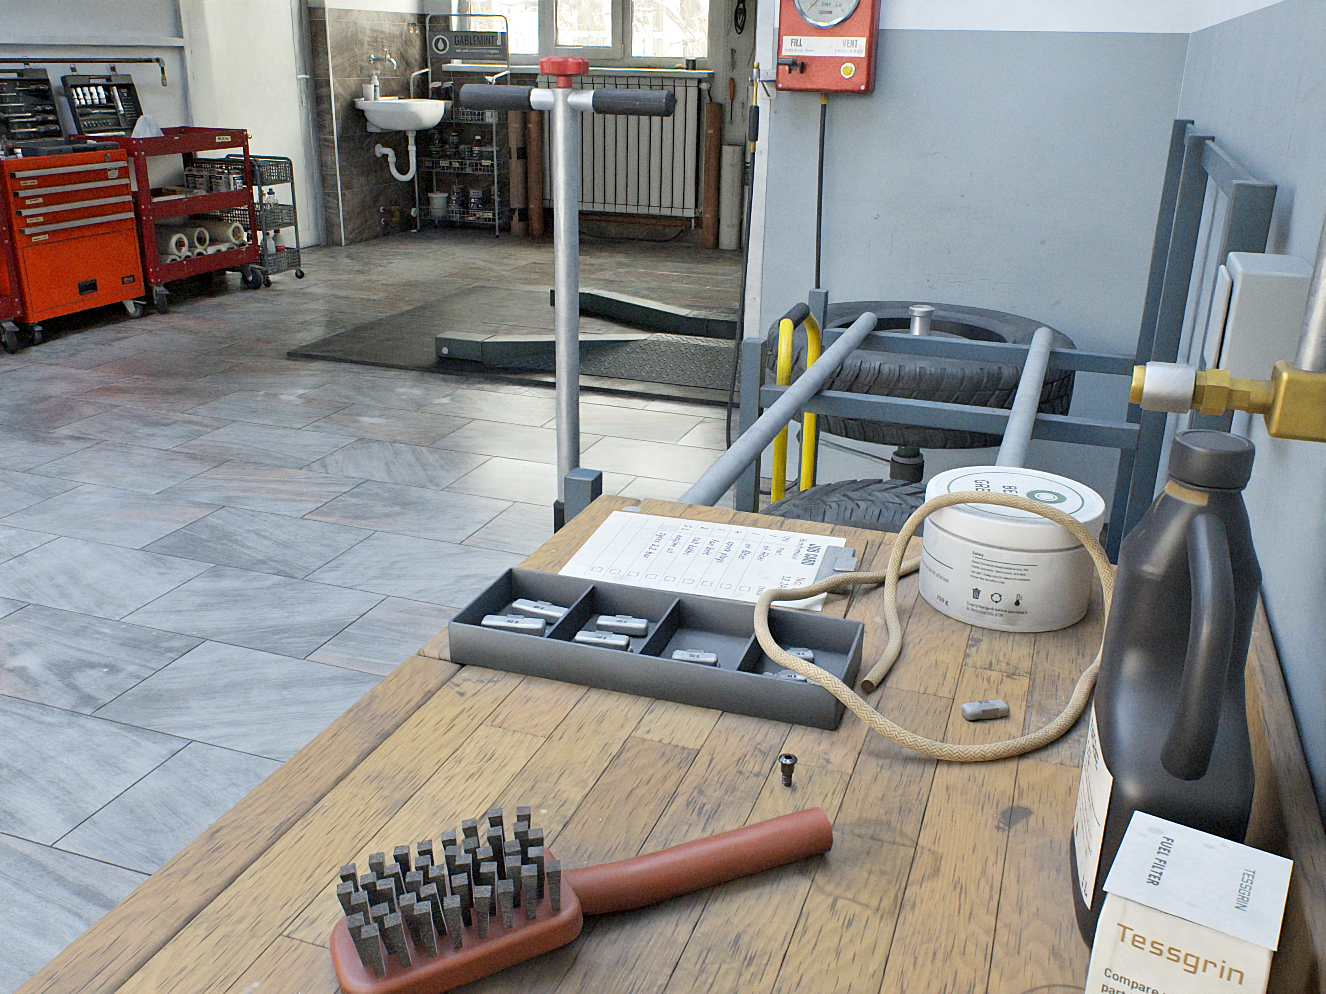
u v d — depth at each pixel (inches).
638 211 321.91
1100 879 21.65
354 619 108.49
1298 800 22.14
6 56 207.24
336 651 102.75
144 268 224.31
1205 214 63.32
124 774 84.95
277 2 279.63
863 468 121.70
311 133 297.42
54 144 214.66
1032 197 108.01
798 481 88.19
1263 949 16.61
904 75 108.31
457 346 194.30
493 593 34.19
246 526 128.83
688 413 172.07
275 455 151.14
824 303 83.28
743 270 113.67
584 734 28.92
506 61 330.37
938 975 21.57
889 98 109.38
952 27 105.70
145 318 223.82
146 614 108.67
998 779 27.46
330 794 26.41
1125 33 101.36
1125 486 80.38
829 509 63.47
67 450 151.38
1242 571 21.10
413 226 334.39
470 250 305.50
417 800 26.26
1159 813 20.60
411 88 320.41
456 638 31.87
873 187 112.40
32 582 114.58
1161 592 21.49
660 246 317.65
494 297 244.84
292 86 288.79
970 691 31.23
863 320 80.94
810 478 84.08
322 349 200.53
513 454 153.28
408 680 31.21
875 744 28.75
